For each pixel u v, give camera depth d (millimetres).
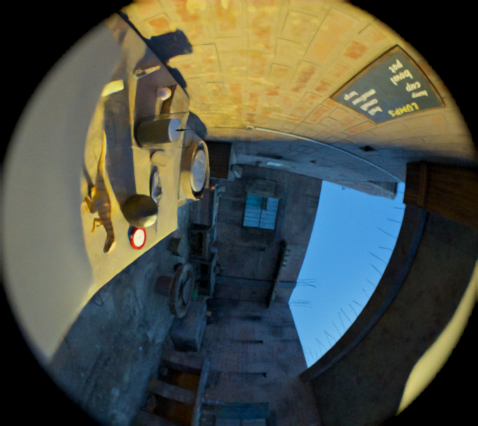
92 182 199
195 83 421
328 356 1426
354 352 1150
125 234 343
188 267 1988
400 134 343
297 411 954
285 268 3529
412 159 460
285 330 3144
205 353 2322
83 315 507
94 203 174
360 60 125
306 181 3208
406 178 587
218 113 744
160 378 1356
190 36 152
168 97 350
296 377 1781
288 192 3297
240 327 3198
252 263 3831
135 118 270
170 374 1605
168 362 1593
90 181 193
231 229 3578
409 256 786
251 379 1807
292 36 141
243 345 2664
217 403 1001
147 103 287
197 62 286
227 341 2733
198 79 393
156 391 908
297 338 2861
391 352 579
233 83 431
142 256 1459
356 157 958
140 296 1374
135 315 1216
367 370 731
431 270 514
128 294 1152
